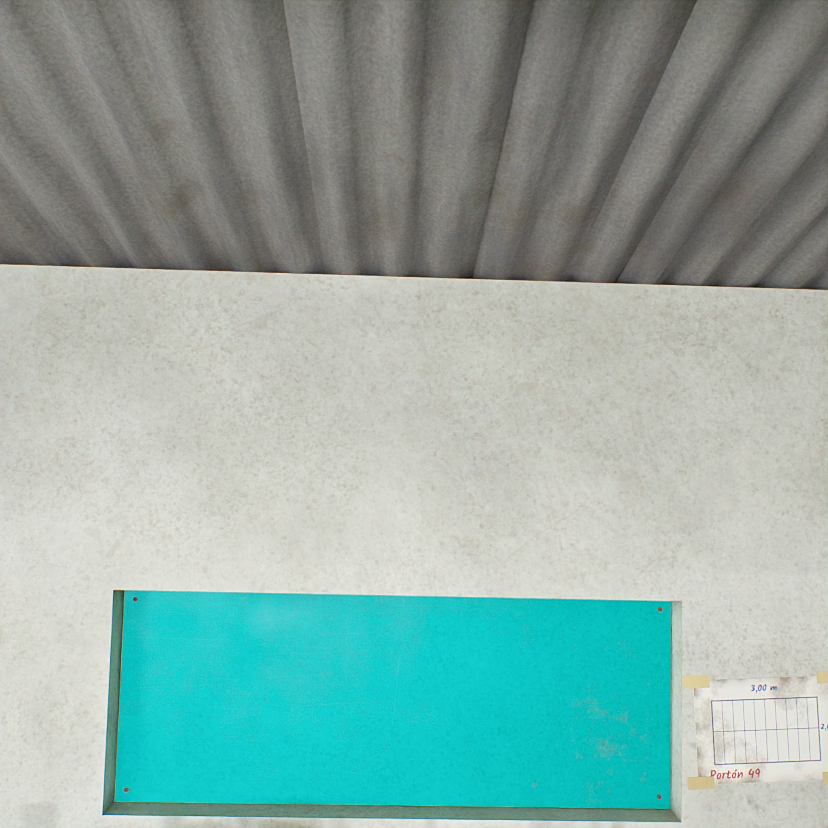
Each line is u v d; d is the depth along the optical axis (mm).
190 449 1109
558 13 686
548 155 879
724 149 857
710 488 1126
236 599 1134
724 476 1128
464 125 821
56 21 709
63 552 1094
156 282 1123
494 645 1140
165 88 786
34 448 1103
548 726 1135
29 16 703
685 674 1108
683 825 1094
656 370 1135
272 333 1123
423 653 1136
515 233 1025
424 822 1084
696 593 1116
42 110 814
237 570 1100
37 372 1110
